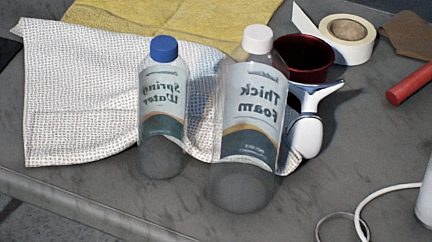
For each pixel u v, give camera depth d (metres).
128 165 1.026
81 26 1.219
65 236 1.900
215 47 1.227
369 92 1.171
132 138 1.024
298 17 1.277
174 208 0.974
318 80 1.090
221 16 1.294
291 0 1.351
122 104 1.098
